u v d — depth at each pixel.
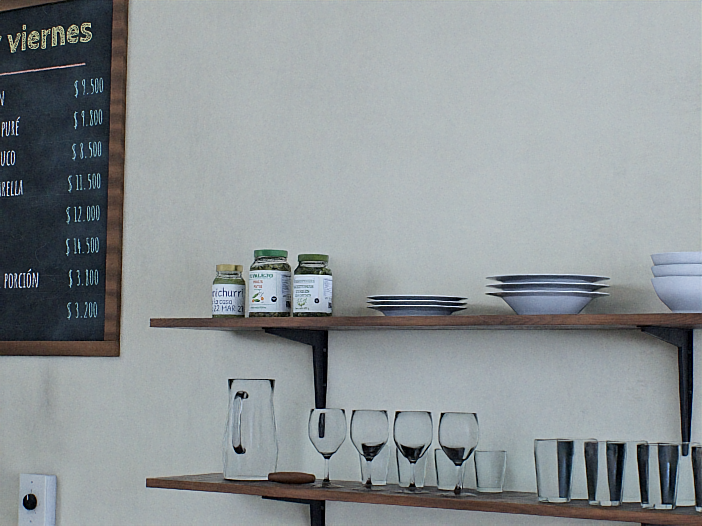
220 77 3.299
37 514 3.459
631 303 2.730
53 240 3.535
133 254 3.403
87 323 3.457
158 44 3.406
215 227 3.277
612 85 2.781
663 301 2.532
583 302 2.641
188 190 3.327
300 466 3.109
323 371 3.090
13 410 3.579
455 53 2.972
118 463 3.385
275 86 3.213
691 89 2.695
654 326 2.515
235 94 3.272
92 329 3.447
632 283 2.732
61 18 3.571
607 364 2.748
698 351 2.654
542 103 2.858
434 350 2.951
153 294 3.362
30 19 3.629
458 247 2.938
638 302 2.723
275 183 3.195
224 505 3.211
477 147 2.930
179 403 3.299
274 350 3.166
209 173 3.297
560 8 2.851
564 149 2.826
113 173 3.433
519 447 2.835
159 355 3.340
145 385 3.357
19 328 3.577
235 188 3.254
